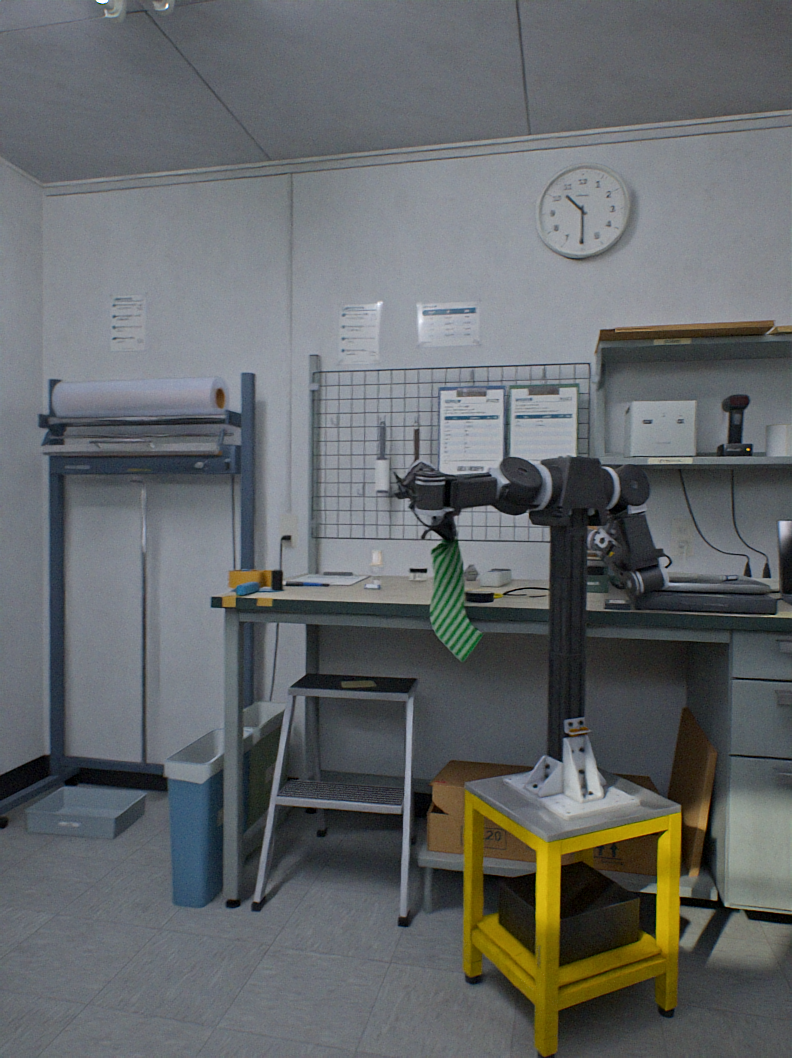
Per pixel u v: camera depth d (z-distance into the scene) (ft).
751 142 8.017
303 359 9.175
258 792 8.017
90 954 6.170
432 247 8.795
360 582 8.079
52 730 9.467
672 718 8.329
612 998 5.672
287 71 7.280
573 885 5.726
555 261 8.491
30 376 9.738
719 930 6.605
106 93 7.697
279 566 9.305
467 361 8.736
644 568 5.744
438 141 8.641
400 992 5.721
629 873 6.504
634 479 5.729
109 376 9.761
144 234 9.604
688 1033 5.299
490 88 7.544
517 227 8.575
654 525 8.323
